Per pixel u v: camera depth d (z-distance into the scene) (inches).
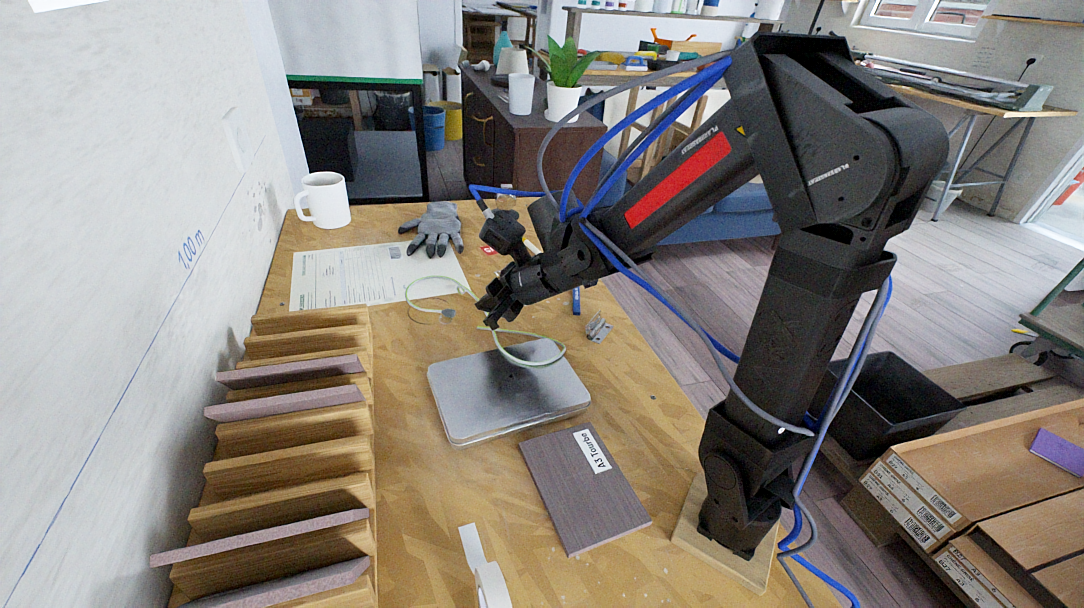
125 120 16.82
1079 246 124.86
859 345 12.96
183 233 20.15
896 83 142.73
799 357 12.69
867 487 52.56
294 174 44.77
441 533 18.04
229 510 15.86
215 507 15.91
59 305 12.51
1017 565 40.64
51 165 12.89
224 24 29.49
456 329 28.17
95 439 13.24
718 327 85.14
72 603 11.76
